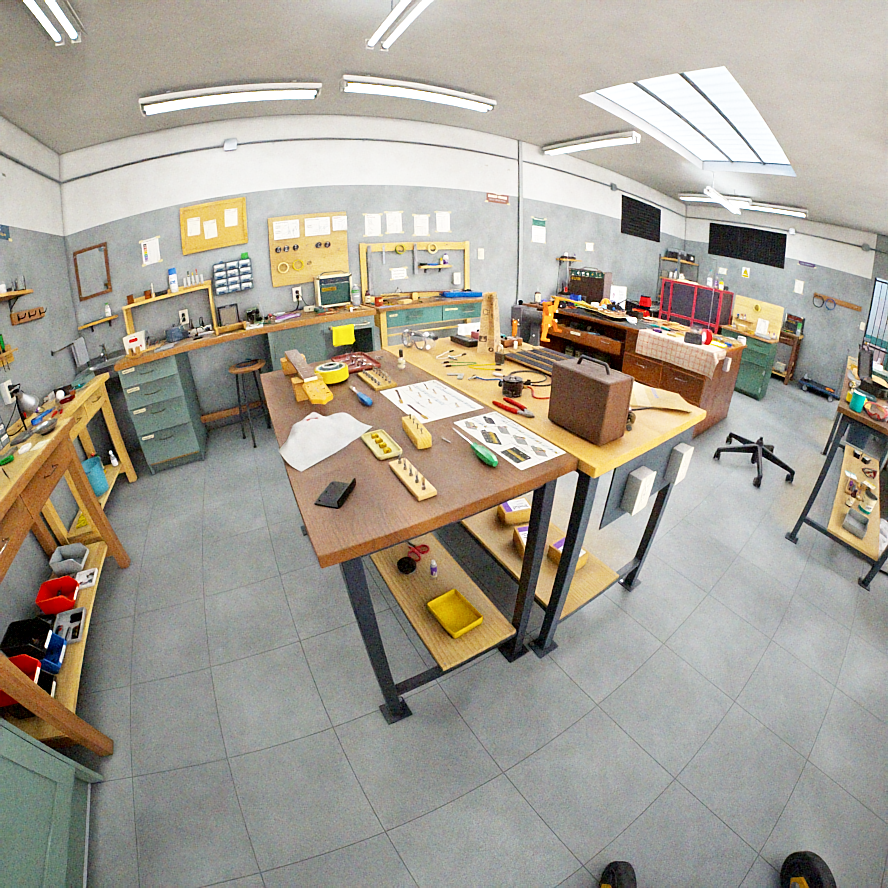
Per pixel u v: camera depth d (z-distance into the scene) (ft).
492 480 2.515
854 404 3.669
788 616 3.652
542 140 10.422
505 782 2.576
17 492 2.171
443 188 10.331
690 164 9.694
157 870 1.220
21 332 3.857
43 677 2.032
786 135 4.818
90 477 5.351
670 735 2.719
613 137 8.434
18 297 3.590
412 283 11.262
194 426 7.880
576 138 9.726
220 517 6.266
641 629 4.113
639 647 3.870
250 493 7.005
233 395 9.743
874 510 4.390
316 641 4.139
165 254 7.166
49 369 4.941
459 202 10.803
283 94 5.305
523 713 3.291
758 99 3.943
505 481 2.500
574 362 3.077
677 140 8.587
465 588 4.282
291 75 5.010
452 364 4.930
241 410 8.860
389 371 4.711
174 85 3.915
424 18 3.613
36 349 4.417
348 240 9.682
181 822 1.720
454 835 2.084
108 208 5.700
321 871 1.649
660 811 1.979
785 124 4.371
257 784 2.342
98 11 1.492
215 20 2.592
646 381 9.558
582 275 13.254
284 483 7.358
